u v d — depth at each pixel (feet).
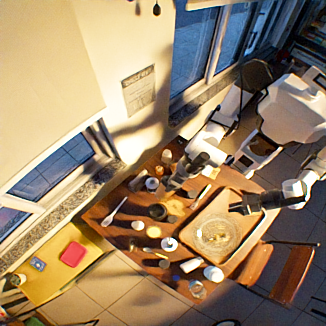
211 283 2.568
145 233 2.988
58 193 2.796
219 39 2.809
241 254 2.794
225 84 4.200
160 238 2.950
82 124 1.616
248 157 3.186
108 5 1.000
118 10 1.092
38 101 1.112
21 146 1.249
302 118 1.691
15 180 1.387
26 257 2.772
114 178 3.478
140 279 4.553
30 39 0.749
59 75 1.090
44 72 0.986
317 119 1.603
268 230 5.199
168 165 3.392
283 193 2.022
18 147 1.231
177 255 2.813
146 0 1.156
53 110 1.273
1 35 0.610
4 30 0.601
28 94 1.012
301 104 1.656
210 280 2.533
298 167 6.254
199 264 2.635
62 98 1.258
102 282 4.465
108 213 3.139
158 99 2.617
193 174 2.108
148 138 3.355
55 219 2.684
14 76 0.847
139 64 1.783
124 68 1.678
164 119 3.274
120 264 4.754
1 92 0.850
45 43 0.837
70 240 3.025
